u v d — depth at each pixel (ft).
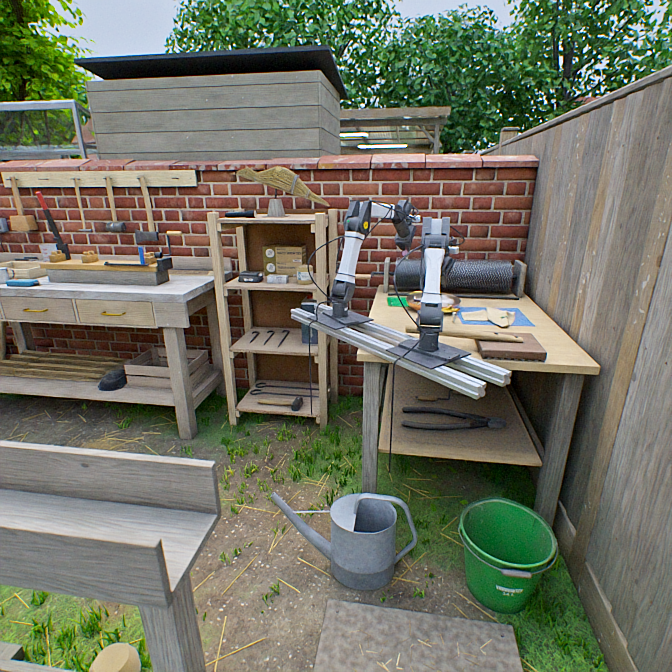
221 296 7.496
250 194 8.321
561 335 5.482
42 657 4.298
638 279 3.952
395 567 5.286
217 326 8.870
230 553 5.499
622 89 4.443
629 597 3.862
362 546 4.752
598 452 4.567
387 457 7.413
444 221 4.709
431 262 4.587
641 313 3.873
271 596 4.922
